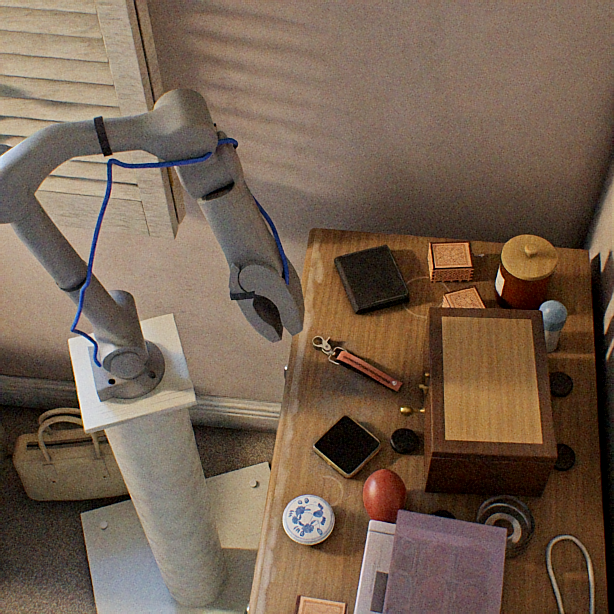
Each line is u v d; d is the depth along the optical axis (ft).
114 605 7.232
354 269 5.156
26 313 7.182
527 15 4.520
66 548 7.544
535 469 4.215
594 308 5.274
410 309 5.067
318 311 5.078
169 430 5.144
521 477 4.285
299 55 4.888
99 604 7.240
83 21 4.137
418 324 5.011
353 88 5.016
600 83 4.782
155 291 6.732
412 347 4.931
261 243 4.039
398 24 4.657
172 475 5.501
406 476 4.521
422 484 4.495
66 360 7.663
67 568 7.451
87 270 4.117
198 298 6.732
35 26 4.178
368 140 5.301
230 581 7.311
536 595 4.181
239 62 4.977
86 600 7.302
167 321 5.125
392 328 5.002
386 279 5.111
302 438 4.652
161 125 3.662
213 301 6.738
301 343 4.966
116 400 4.856
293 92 5.092
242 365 7.373
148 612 7.194
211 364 7.421
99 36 4.150
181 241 6.240
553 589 4.193
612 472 4.527
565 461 4.509
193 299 6.750
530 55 4.701
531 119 5.027
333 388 4.804
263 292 4.079
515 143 5.177
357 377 4.839
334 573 4.264
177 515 5.905
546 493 4.450
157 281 6.633
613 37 4.555
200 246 6.256
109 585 7.322
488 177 5.409
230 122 5.328
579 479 4.485
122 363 4.549
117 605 7.232
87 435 7.347
